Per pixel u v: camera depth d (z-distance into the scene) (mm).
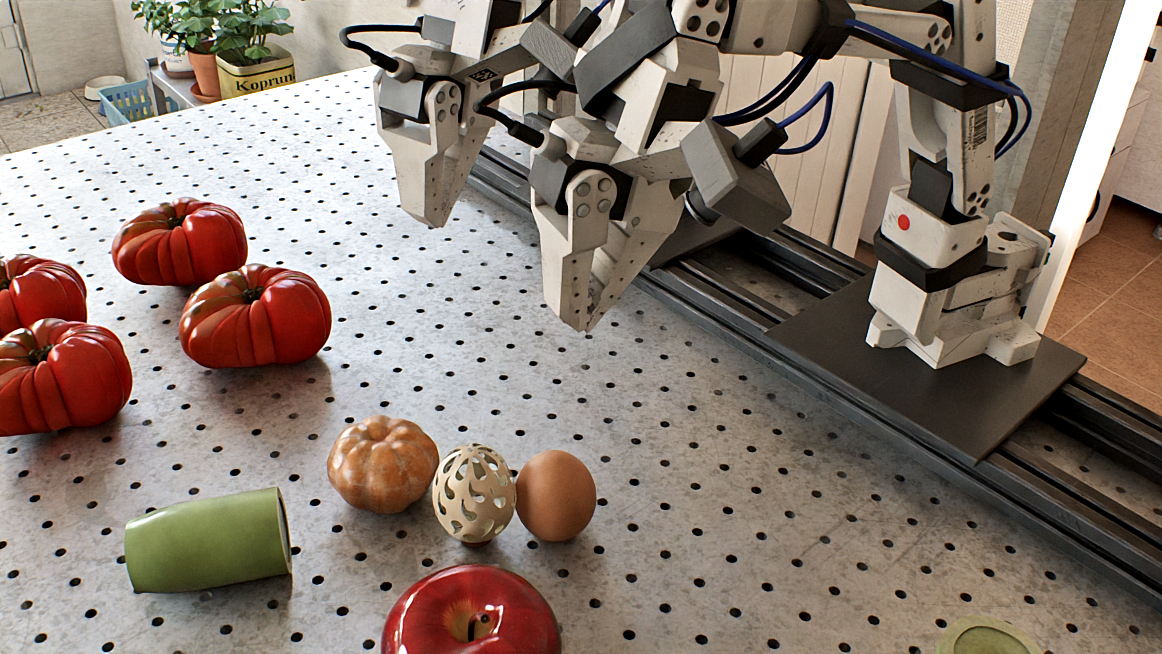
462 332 650
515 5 464
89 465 522
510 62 466
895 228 538
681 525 507
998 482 514
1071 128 796
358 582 464
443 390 596
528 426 570
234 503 444
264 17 1691
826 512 519
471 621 373
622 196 399
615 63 373
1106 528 472
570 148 381
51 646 419
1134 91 2205
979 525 514
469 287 700
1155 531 471
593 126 388
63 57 3076
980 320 587
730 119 408
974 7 417
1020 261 567
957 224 504
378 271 713
